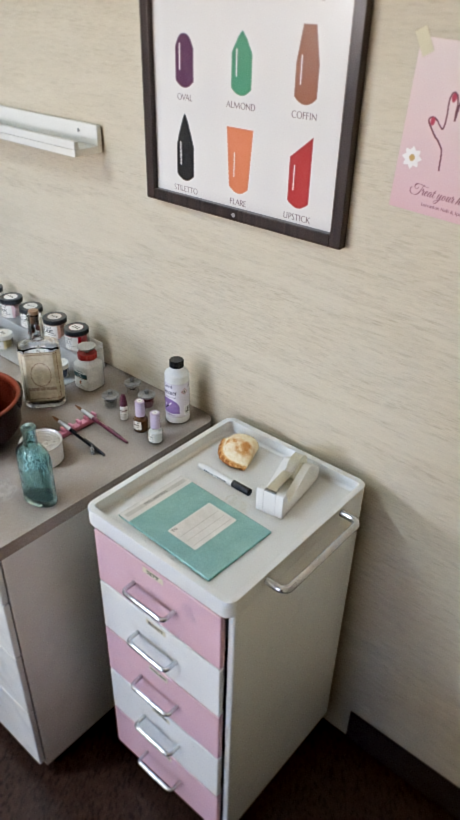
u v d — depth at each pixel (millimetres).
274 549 1153
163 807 1534
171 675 1246
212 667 1130
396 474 1246
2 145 1653
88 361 1580
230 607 1025
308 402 1320
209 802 1368
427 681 1416
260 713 1299
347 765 1626
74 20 1324
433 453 1172
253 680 1207
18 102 1544
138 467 1373
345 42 975
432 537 1250
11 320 1799
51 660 1423
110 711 1725
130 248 1489
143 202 1402
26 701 1413
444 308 1048
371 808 1542
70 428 1440
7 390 1471
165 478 1312
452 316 1045
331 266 1156
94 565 1415
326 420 1308
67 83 1410
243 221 1220
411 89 946
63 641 1431
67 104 1436
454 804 1514
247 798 1433
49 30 1382
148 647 1264
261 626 1142
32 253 1758
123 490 1253
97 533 1213
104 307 1643
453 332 1055
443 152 952
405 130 975
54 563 1315
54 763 1615
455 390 1094
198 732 1268
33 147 1574
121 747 1652
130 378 1583
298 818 1520
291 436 1391
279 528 1198
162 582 1125
